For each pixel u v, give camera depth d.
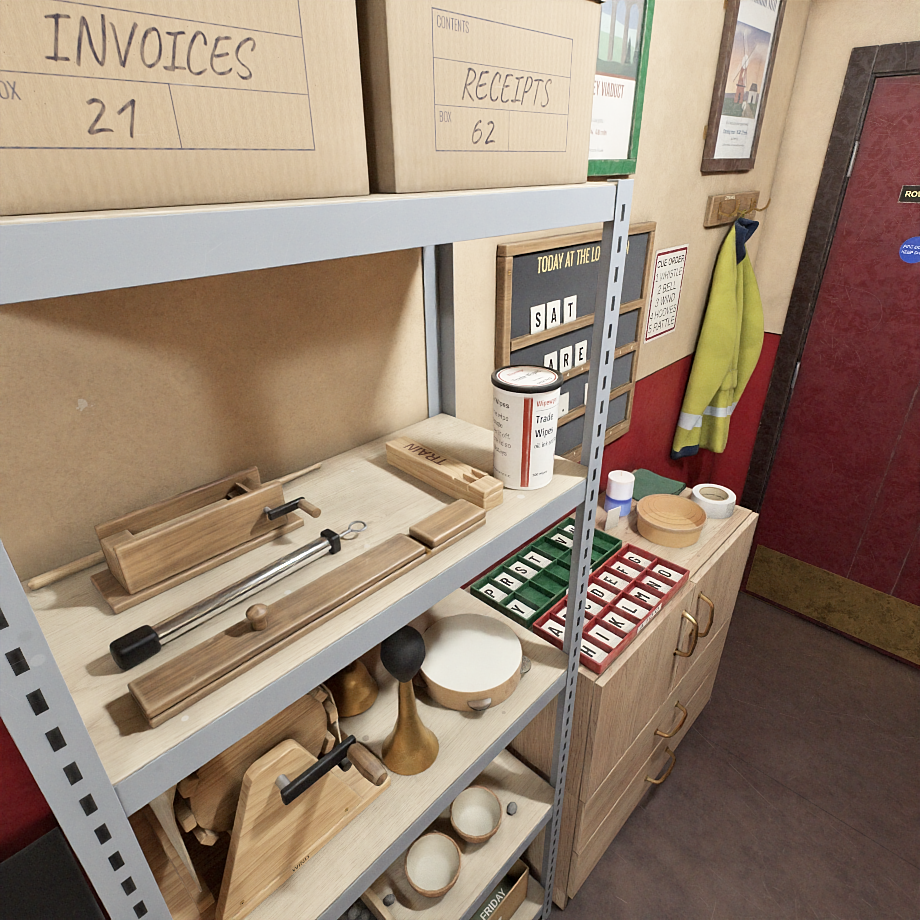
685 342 1.923
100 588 0.659
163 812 0.705
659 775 1.889
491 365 1.217
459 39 0.521
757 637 2.430
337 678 0.999
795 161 1.981
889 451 2.081
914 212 1.815
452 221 0.538
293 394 0.888
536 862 1.561
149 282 0.369
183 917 0.724
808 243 2.022
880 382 2.029
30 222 0.318
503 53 0.562
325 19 0.429
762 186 1.988
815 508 2.325
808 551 2.403
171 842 0.781
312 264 0.844
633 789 1.623
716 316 1.892
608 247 0.788
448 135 0.544
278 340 0.842
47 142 0.336
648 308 1.651
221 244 0.394
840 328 2.056
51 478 0.683
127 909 0.508
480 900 1.139
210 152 0.400
